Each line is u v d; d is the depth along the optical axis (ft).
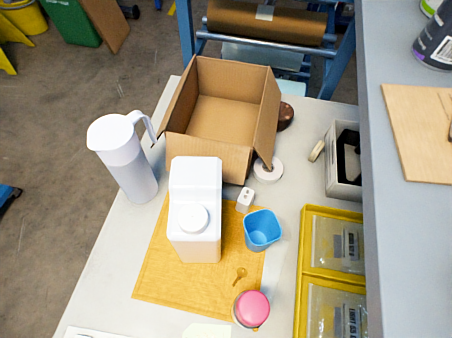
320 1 3.269
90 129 1.472
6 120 6.152
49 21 7.998
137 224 1.959
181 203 1.392
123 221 1.968
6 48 7.363
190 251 1.518
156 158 2.238
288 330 1.650
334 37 2.882
